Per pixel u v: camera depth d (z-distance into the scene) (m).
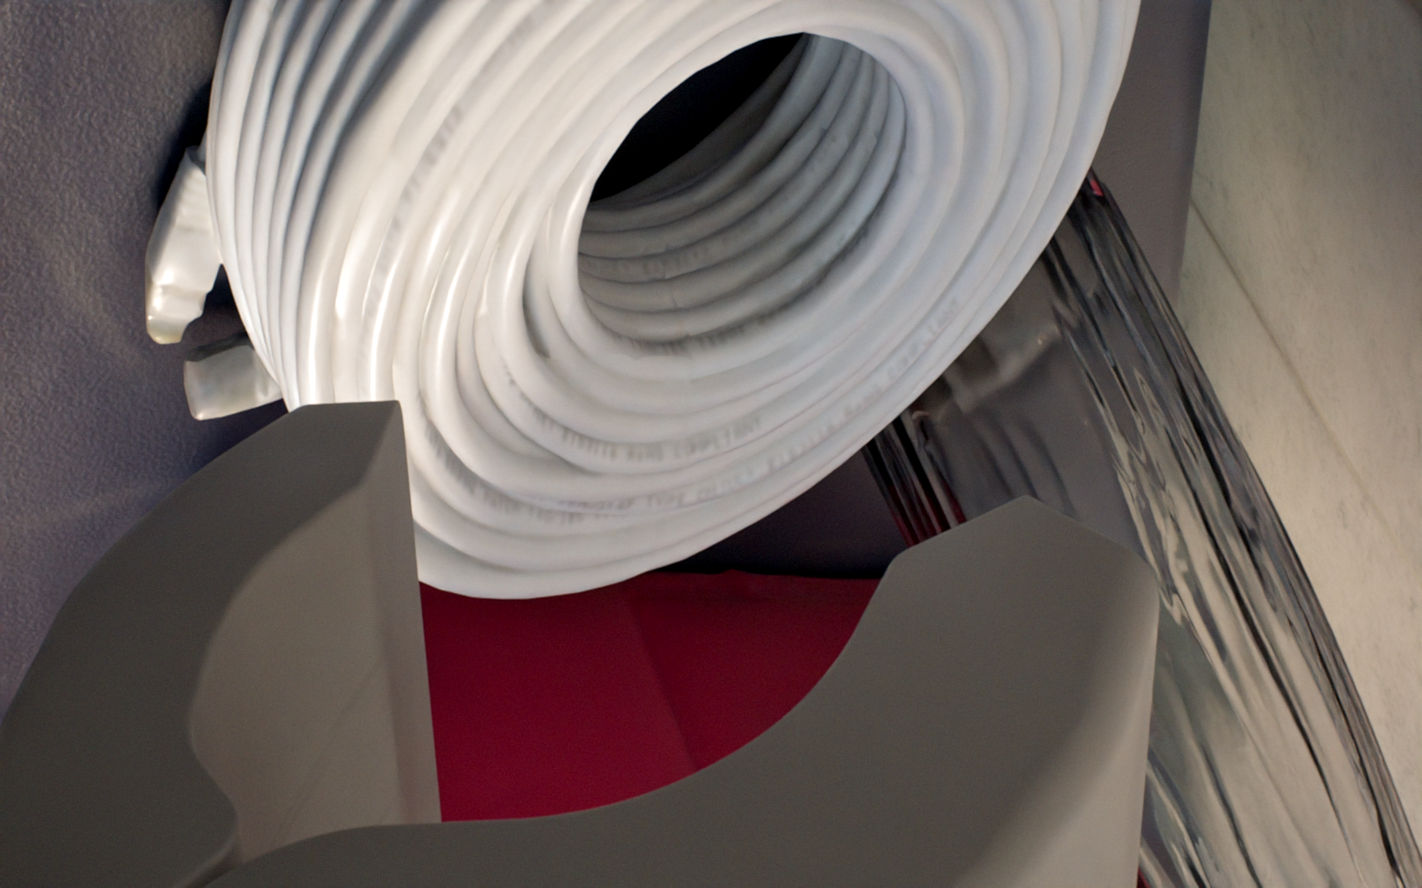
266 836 0.196
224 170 0.322
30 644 0.432
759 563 0.551
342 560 0.206
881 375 0.398
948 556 0.197
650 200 0.402
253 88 0.310
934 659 0.179
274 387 0.385
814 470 0.409
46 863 0.158
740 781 0.163
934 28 0.337
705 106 0.412
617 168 0.413
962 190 0.371
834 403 0.399
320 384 0.318
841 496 0.547
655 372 0.372
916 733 0.169
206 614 0.183
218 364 0.384
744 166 0.397
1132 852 0.206
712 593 0.530
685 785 0.163
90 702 0.173
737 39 0.316
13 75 0.330
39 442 0.390
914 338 0.395
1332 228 0.702
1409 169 0.634
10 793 0.164
